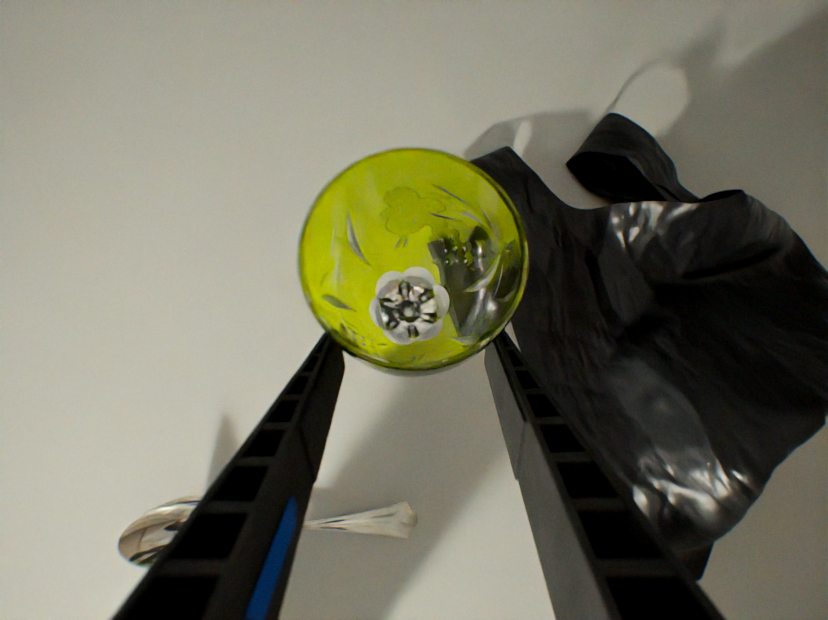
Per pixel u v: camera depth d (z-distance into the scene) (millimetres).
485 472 271
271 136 317
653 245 283
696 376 236
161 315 290
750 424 210
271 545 73
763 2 342
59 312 290
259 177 310
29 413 277
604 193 299
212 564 60
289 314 290
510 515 266
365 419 277
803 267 280
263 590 68
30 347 286
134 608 55
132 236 301
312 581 258
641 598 59
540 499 79
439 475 270
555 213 285
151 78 327
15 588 257
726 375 229
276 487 76
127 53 331
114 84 326
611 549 72
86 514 265
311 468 98
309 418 96
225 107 322
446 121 320
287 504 81
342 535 263
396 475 270
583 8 340
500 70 329
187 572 59
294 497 86
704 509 226
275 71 328
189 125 319
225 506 70
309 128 318
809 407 199
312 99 323
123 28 335
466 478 270
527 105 323
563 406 274
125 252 299
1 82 326
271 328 289
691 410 231
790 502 267
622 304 290
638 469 253
